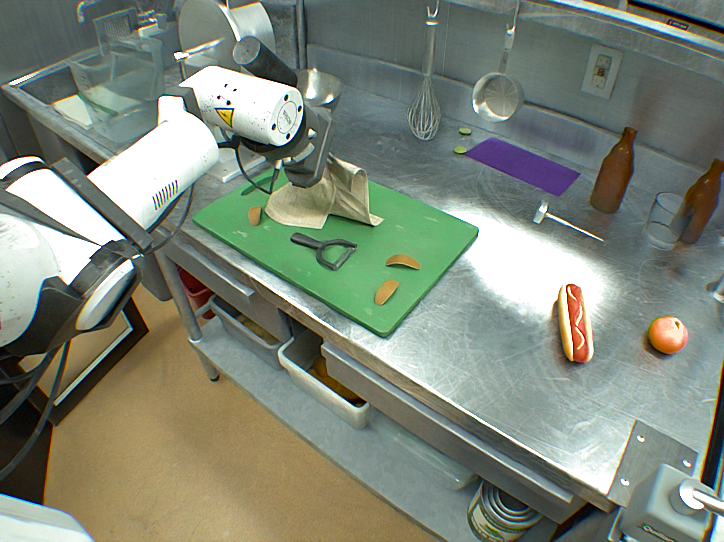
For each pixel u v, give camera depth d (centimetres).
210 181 93.4
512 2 66.3
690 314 67.8
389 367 61.0
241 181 93.4
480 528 95.4
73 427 140.8
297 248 76.1
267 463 137.4
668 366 60.3
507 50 69.6
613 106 91.9
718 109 77.2
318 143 63.4
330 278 71.0
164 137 39.1
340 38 127.9
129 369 160.8
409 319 66.8
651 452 50.2
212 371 153.9
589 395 57.2
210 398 153.9
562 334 62.3
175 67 156.4
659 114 86.1
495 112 79.6
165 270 119.1
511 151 105.1
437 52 111.8
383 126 113.0
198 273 97.2
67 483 125.6
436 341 63.9
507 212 87.0
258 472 135.0
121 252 31.0
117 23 142.5
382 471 112.7
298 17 121.7
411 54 116.8
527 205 89.0
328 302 67.6
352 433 120.5
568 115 99.9
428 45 77.1
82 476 128.1
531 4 64.6
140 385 156.0
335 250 75.9
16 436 115.0
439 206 87.9
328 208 78.8
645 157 90.8
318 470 136.5
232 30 77.3
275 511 126.1
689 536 34.0
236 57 45.3
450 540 99.4
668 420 53.8
